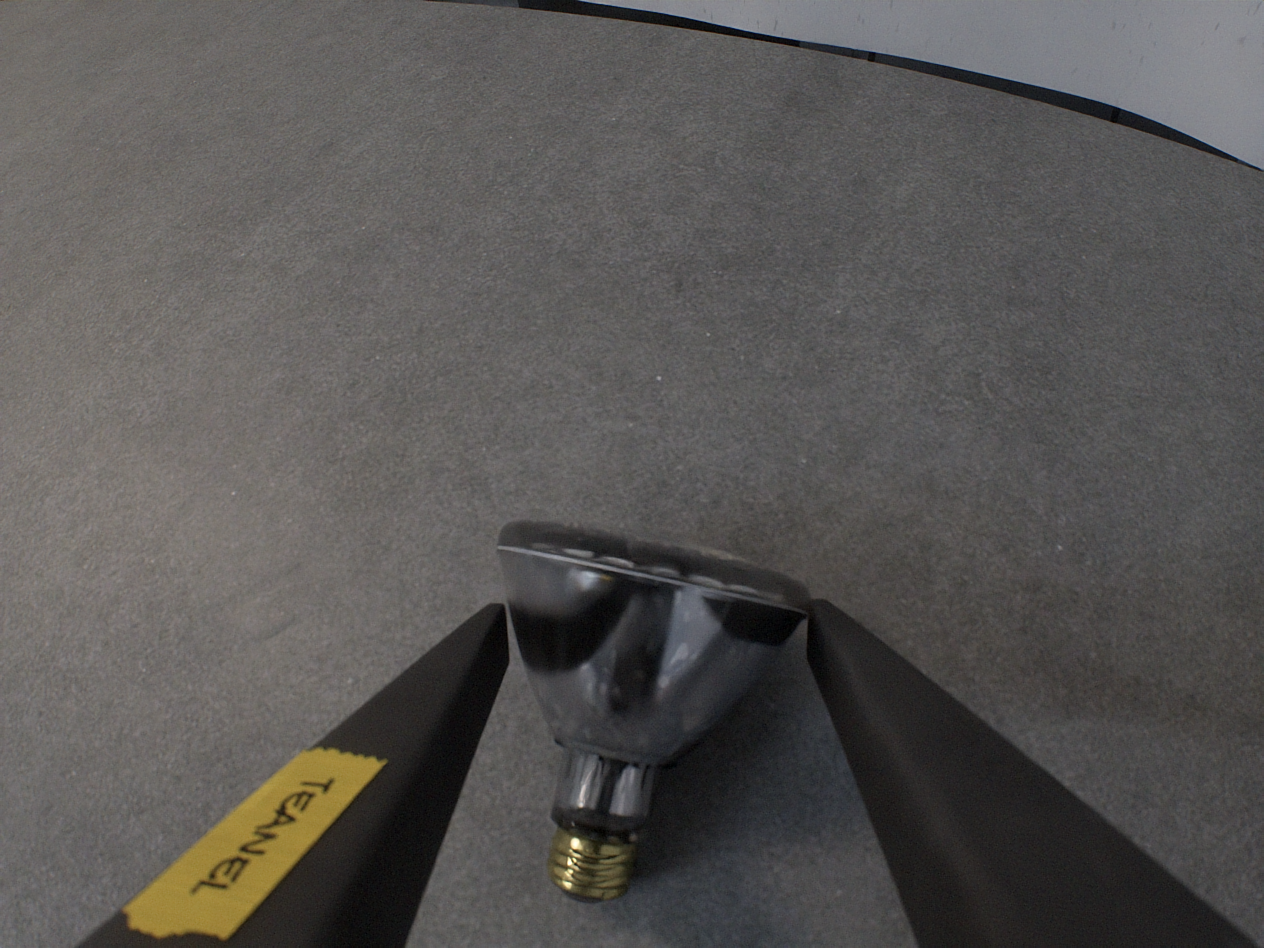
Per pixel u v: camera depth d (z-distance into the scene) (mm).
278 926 77
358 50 395
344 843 92
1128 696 194
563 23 391
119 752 203
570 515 235
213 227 323
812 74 350
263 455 254
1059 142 317
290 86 382
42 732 207
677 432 248
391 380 267
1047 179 304
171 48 429
